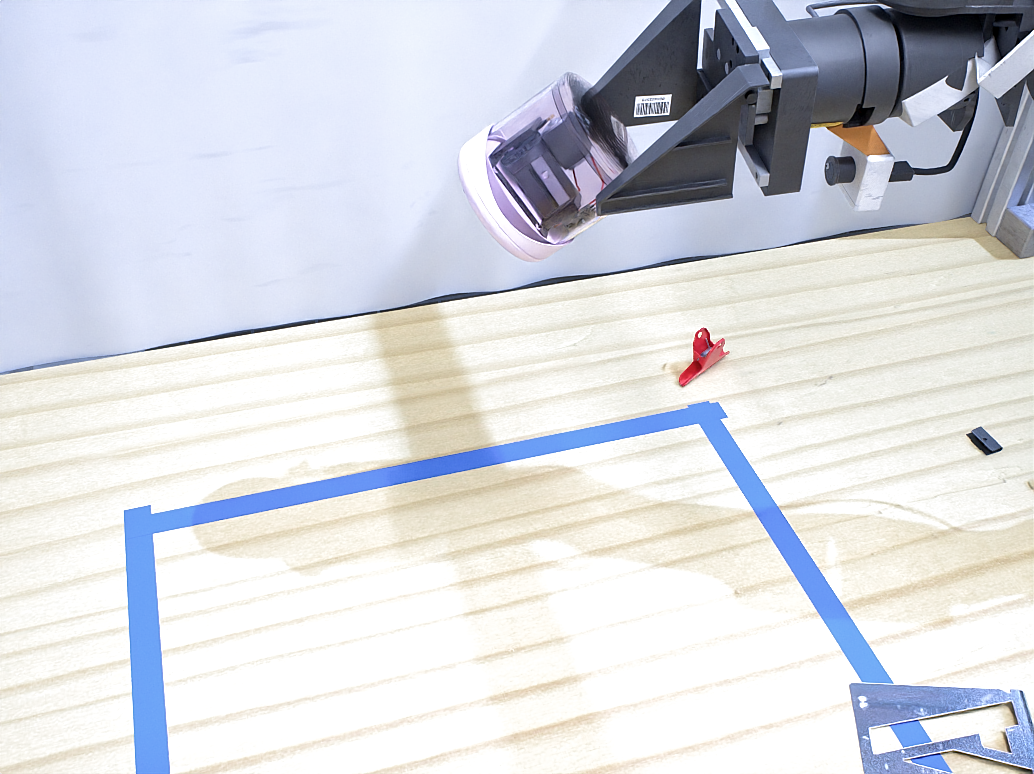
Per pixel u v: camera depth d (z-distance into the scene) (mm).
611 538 738
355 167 827
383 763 607
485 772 605
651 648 670
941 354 899
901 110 539
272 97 770
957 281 980
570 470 786
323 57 761
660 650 669
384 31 759
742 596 703
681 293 956
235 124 775
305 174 819
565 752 615
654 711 637
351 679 648
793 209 991
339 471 780
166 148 771
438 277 930
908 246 1023
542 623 683
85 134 744
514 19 784
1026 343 913
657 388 858
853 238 1031
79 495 756
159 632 670
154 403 831
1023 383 873
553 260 956
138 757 606
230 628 674
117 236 804
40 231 785
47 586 696
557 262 959
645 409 839
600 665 660
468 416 828
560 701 640
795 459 800
